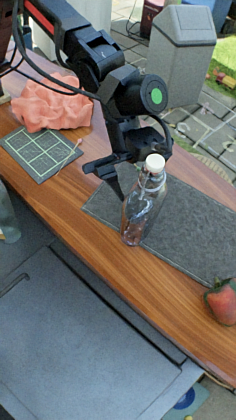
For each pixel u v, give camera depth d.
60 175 0.685
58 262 0.729
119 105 0.459
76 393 0.568
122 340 0.642
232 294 0.490
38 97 0.767
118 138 0.500
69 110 0.734
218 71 2.706
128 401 0.565
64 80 0.814
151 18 2.740
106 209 0.642
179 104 2.367
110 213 0.638
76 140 0.742
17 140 0.727
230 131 2.315
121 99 0.449
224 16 3.020
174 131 2.252
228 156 2.169
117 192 0.538
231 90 2.591
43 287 0.693
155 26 1.973
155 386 0.587
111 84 0.438
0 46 0.598
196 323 0.532
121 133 0.495
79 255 0.610
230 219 0.651
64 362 0.604
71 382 0.581
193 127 2.295
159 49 2.060
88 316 0.666
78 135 0.752
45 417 0.529
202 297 0.525
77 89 0.433
